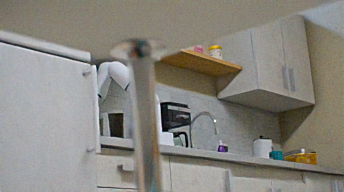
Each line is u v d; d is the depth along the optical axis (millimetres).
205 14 962
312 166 4129
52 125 2509
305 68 4976
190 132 4160
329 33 5026
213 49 4450
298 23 5041
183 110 3690
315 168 4154
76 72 2663
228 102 4677
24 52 2477
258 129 4912
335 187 4312
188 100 4317
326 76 4994
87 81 2701
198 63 4277
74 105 2618
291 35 4911
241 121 4756
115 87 3803
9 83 2393
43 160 2440
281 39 4776
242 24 1014
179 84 4294
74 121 2600
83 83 2681
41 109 2483
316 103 5015
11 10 892
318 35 5081
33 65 2497
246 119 4813
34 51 2518
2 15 907
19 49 2461
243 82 4474
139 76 1052
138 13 938
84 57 2717
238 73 4508
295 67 4854
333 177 4394
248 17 987
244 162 3569
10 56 2422
